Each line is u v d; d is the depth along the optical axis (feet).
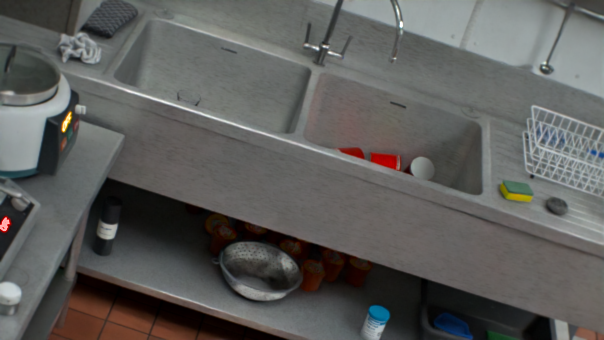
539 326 14.430
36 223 10.443
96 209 14.174
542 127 13.590
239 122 12.049
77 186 11.110
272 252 14.034
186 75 13.867
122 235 13.892
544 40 13.512
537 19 13.396
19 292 9.292
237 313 13.297
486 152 13.097
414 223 12.321
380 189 12.173
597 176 13.319
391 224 12.362
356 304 14.089
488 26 13.520
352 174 12.105
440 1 13.446
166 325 13.821
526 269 12.428
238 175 12.300
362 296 14.260
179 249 13.990
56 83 10.752
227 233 14.003
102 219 13.211
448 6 13.464
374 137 13.964
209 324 14.079
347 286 14.345
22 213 10.088
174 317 13.987
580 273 12.369
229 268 13.813
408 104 13.720
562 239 12.171
